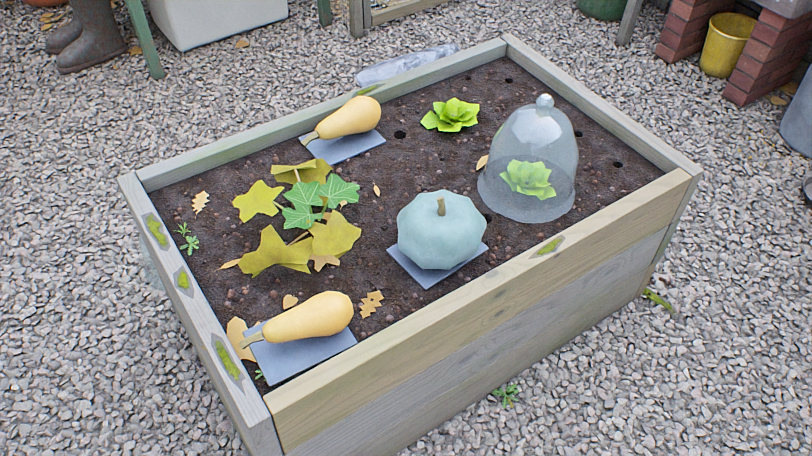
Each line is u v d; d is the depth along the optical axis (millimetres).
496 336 1584
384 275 1471
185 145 2532
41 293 2052
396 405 1499
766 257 2209
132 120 2636
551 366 1908
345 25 3191
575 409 1815
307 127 1802
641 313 2039
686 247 2242
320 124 1703
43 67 2883
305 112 1799
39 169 2439
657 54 3028
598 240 1565
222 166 1705
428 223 1387
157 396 1809
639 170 1734
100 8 2745
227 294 1429
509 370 1807
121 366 1872
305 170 1609
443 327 1373
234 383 1230
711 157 2558
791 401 1849
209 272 1460
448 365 1526
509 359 1748
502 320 1540
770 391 1865
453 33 3157
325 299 1295
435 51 2234
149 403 1803
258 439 1217
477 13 3271
